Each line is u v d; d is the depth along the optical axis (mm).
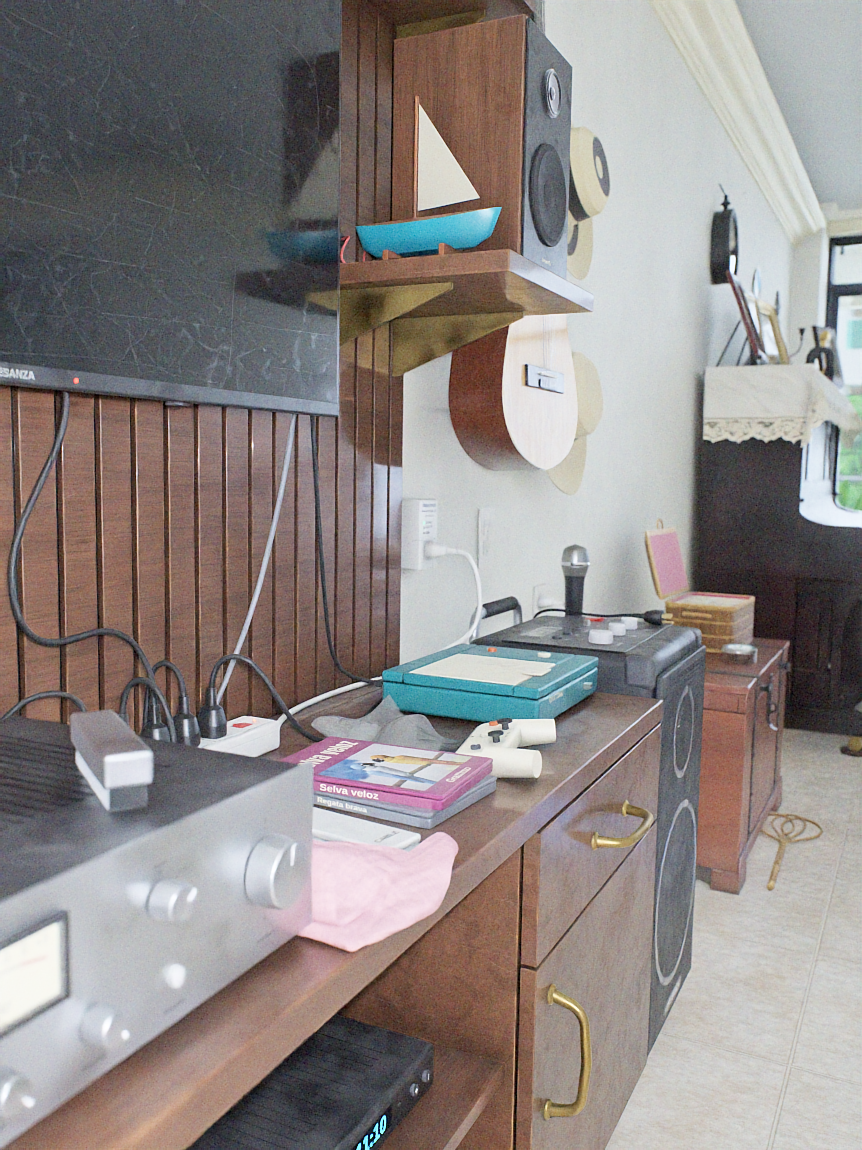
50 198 793
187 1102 515
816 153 4722
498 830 899
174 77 911
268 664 1281
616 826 1243
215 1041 562
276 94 1049
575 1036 1138
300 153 1094
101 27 830
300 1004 607
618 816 1248
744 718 2246
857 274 7072
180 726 1024
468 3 1397
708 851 2307
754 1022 1753
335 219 1164
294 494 1320
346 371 1407
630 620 1723
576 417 1857
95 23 824
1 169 751
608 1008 1262
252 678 1253
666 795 1558
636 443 2920
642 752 1339
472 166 1236
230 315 1003
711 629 2660
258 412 1229
